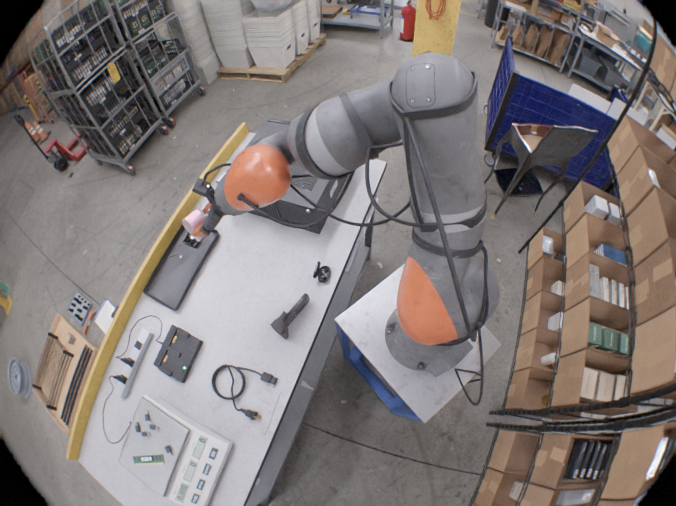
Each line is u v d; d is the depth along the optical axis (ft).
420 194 1.568
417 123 1.214
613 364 3.091
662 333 1.672
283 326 3.040
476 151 1.329
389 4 14.893
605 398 2.887
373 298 3.375
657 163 2.490
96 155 8.529
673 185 2.503
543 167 7.230
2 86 13.339
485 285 1.782
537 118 6.175
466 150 1.267
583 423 3.628
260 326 3.312
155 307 3.439
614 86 5.825
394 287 3.425
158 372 3.050
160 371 3.057
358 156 1.627
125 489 2.280
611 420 2.935
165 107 9.079
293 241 3.804
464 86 1.120
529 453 4.210
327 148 1.572
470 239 1.621
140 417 2.476
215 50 10.035
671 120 7.626
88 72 5.545
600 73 10.549
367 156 1.545
